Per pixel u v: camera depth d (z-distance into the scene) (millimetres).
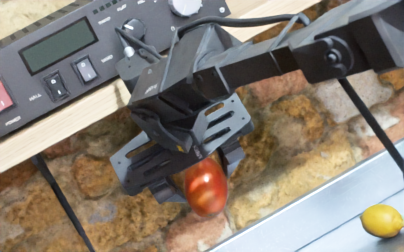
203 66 773
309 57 612
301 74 1452
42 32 1077
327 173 1488
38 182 1388
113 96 1093
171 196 987
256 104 1450
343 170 1494
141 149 1418
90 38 1088
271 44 695
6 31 1342
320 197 1427
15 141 1074
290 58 675
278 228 1418
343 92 1466
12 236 1383
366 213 1323
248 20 758
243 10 1149
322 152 1480
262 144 1455
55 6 1353
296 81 1450
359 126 1484
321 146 1483
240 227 1468
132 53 1001
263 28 1123
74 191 1410
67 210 1324
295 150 1481
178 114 838
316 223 1431
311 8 1448
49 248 1404
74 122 1087
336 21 614
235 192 1459
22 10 1346
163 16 1106
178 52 826
